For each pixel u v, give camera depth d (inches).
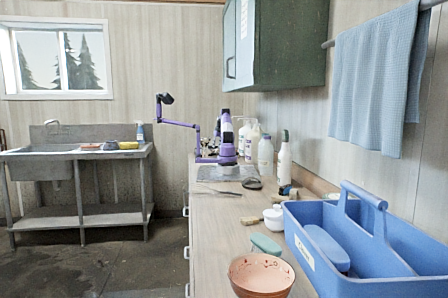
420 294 20.21
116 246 102.88
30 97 112.24
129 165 121.89
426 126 28.27
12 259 94.97
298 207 34.94
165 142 121.88
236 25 63.22
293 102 63.89
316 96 52.33
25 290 79.41
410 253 27.78
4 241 107.19
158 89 117.65
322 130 50.31
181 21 113.96
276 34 46.37
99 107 116.28
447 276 19.96
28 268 89.74
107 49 112.28
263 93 89.13
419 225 29.45
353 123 33.68
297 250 29.65
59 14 108.63
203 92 119.93
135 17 111.78
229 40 74.12
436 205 27.38
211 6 114.07
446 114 26.10
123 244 104.33
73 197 121.62
